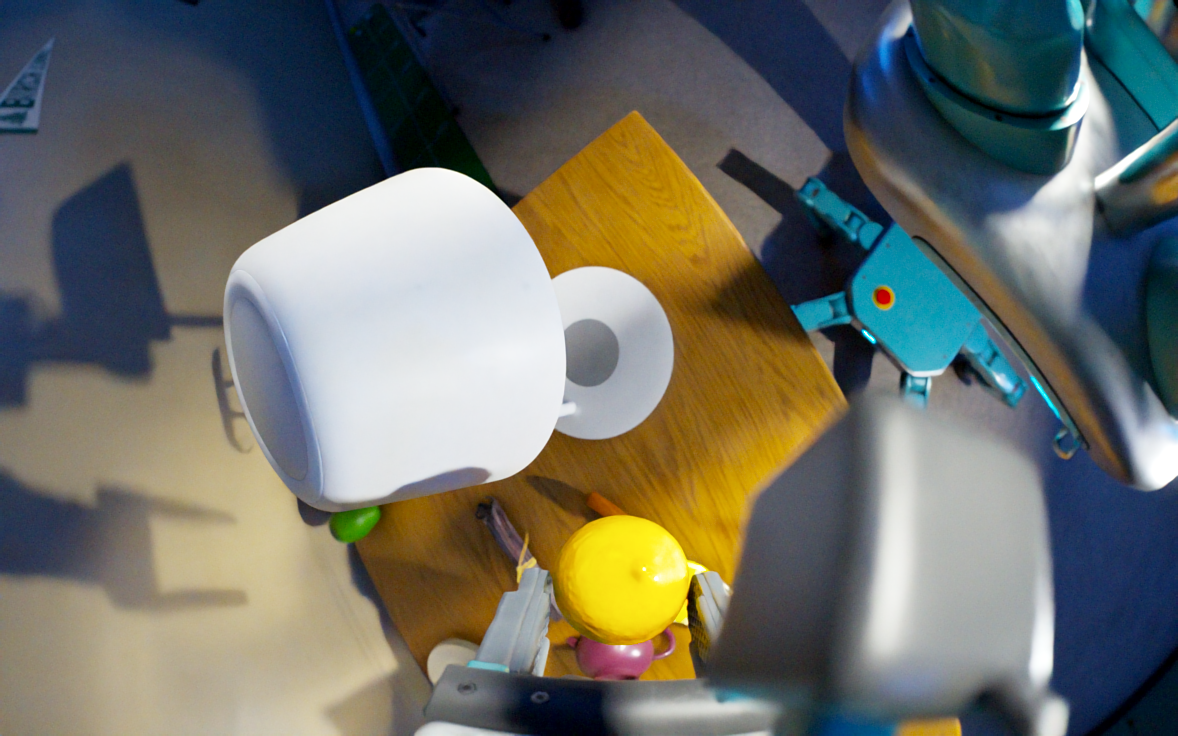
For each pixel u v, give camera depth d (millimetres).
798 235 1012
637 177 449
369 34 1916
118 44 558
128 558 371
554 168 1346
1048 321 163
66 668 181
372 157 1600
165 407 544
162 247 644
